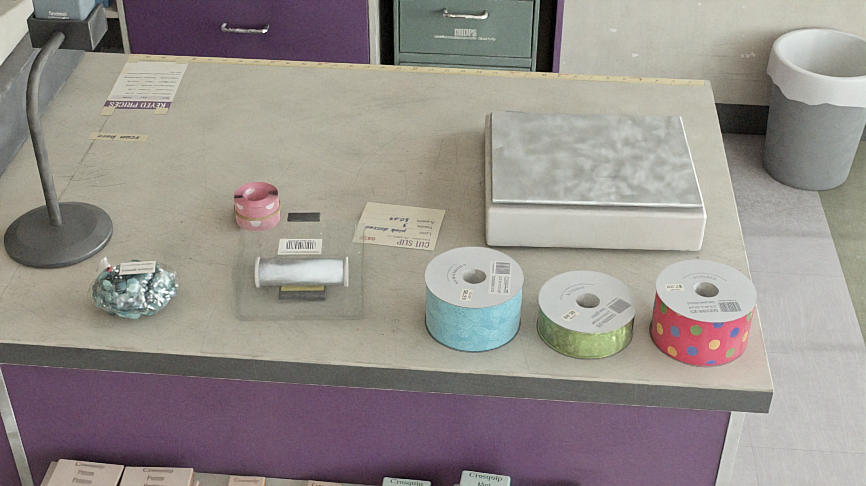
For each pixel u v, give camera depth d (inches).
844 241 120.85
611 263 58.04
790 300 113.15
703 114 69.66
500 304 51.59
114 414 56.63
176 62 74.49
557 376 51.60
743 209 125.36
